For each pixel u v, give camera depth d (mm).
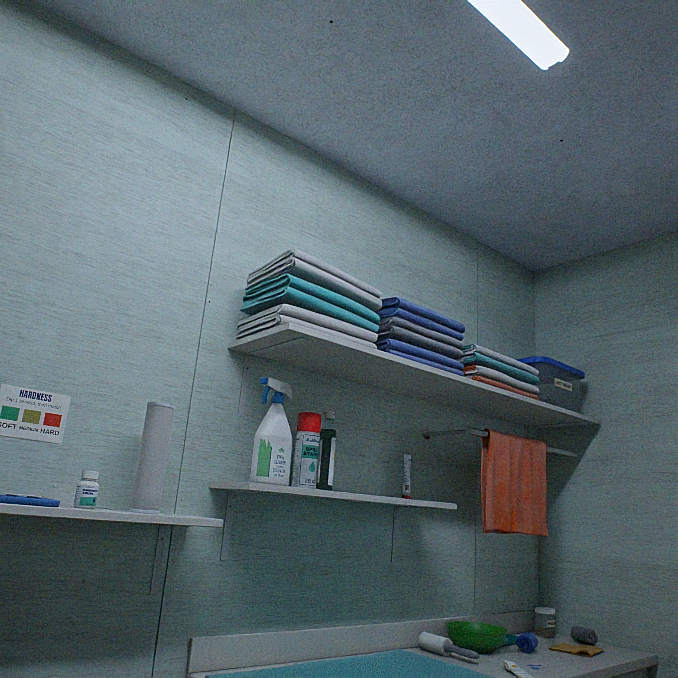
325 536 1723
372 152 1958
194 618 1423
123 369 1422
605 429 2316
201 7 1421
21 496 1191
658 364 2216
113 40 1546
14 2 1399
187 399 1518
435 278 2278
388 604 1832
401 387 1933
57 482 1279
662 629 1976
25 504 1109
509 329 2553
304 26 1458
